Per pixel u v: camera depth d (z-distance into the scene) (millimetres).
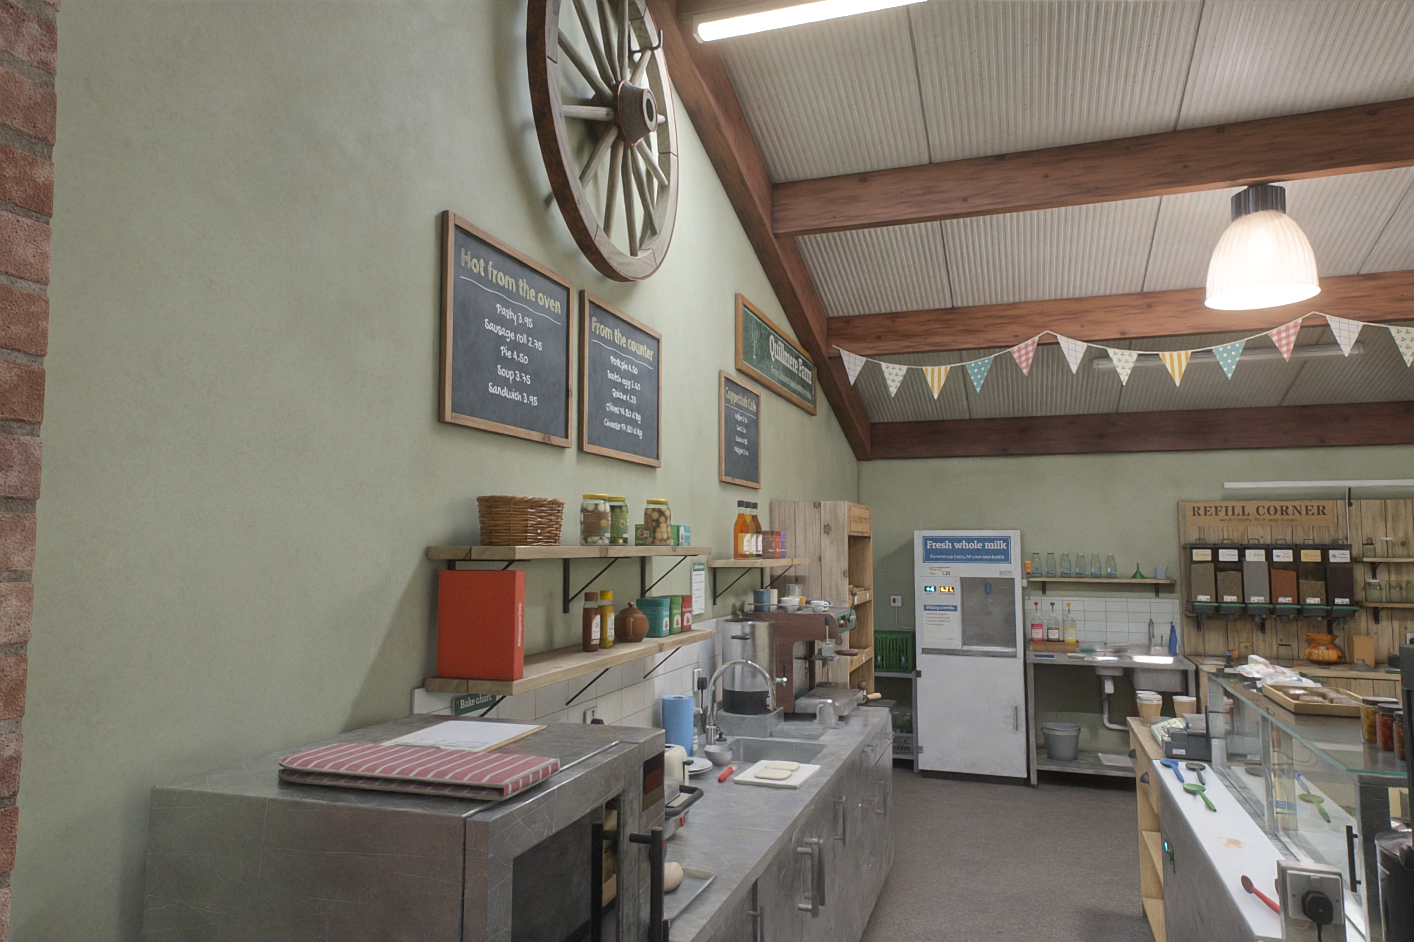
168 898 1442
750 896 2398
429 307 2257
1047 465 7478
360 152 2039
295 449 1836
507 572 2169
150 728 1530
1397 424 6713
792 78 4196
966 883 4853
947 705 6940
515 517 2274
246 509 1719
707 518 4182
